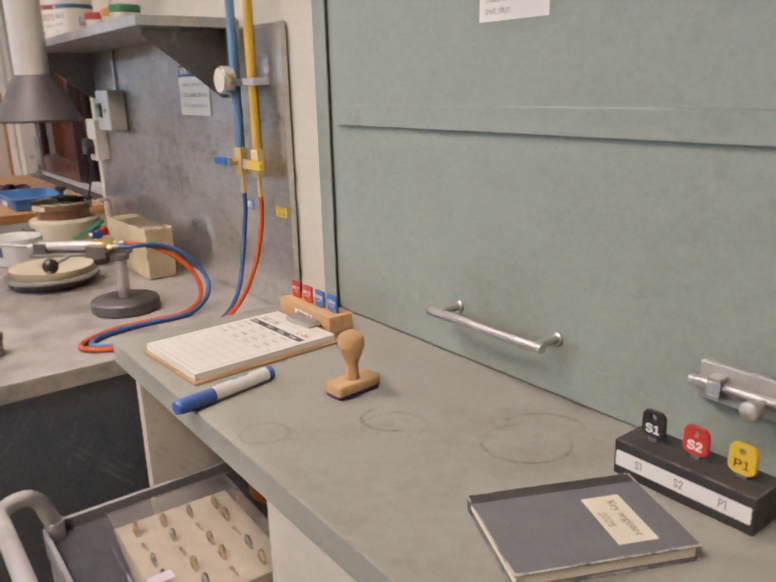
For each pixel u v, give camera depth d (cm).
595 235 72.6
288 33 115.6
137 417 114.9
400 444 71.0
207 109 141.4
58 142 276.9
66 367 106.4
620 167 68.8
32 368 106.4
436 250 93.1
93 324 125.9
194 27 124.3
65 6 166.8
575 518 55.9
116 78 182.5
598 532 54.1
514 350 85.0
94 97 198.3
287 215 123.9
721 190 61.2
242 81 120.9
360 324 107.0
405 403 80.1
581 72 70.3
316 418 77.0
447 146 87.8
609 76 67.9
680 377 67.8
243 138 127.2
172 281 153.0
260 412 78.7
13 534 83.6
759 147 58.1
